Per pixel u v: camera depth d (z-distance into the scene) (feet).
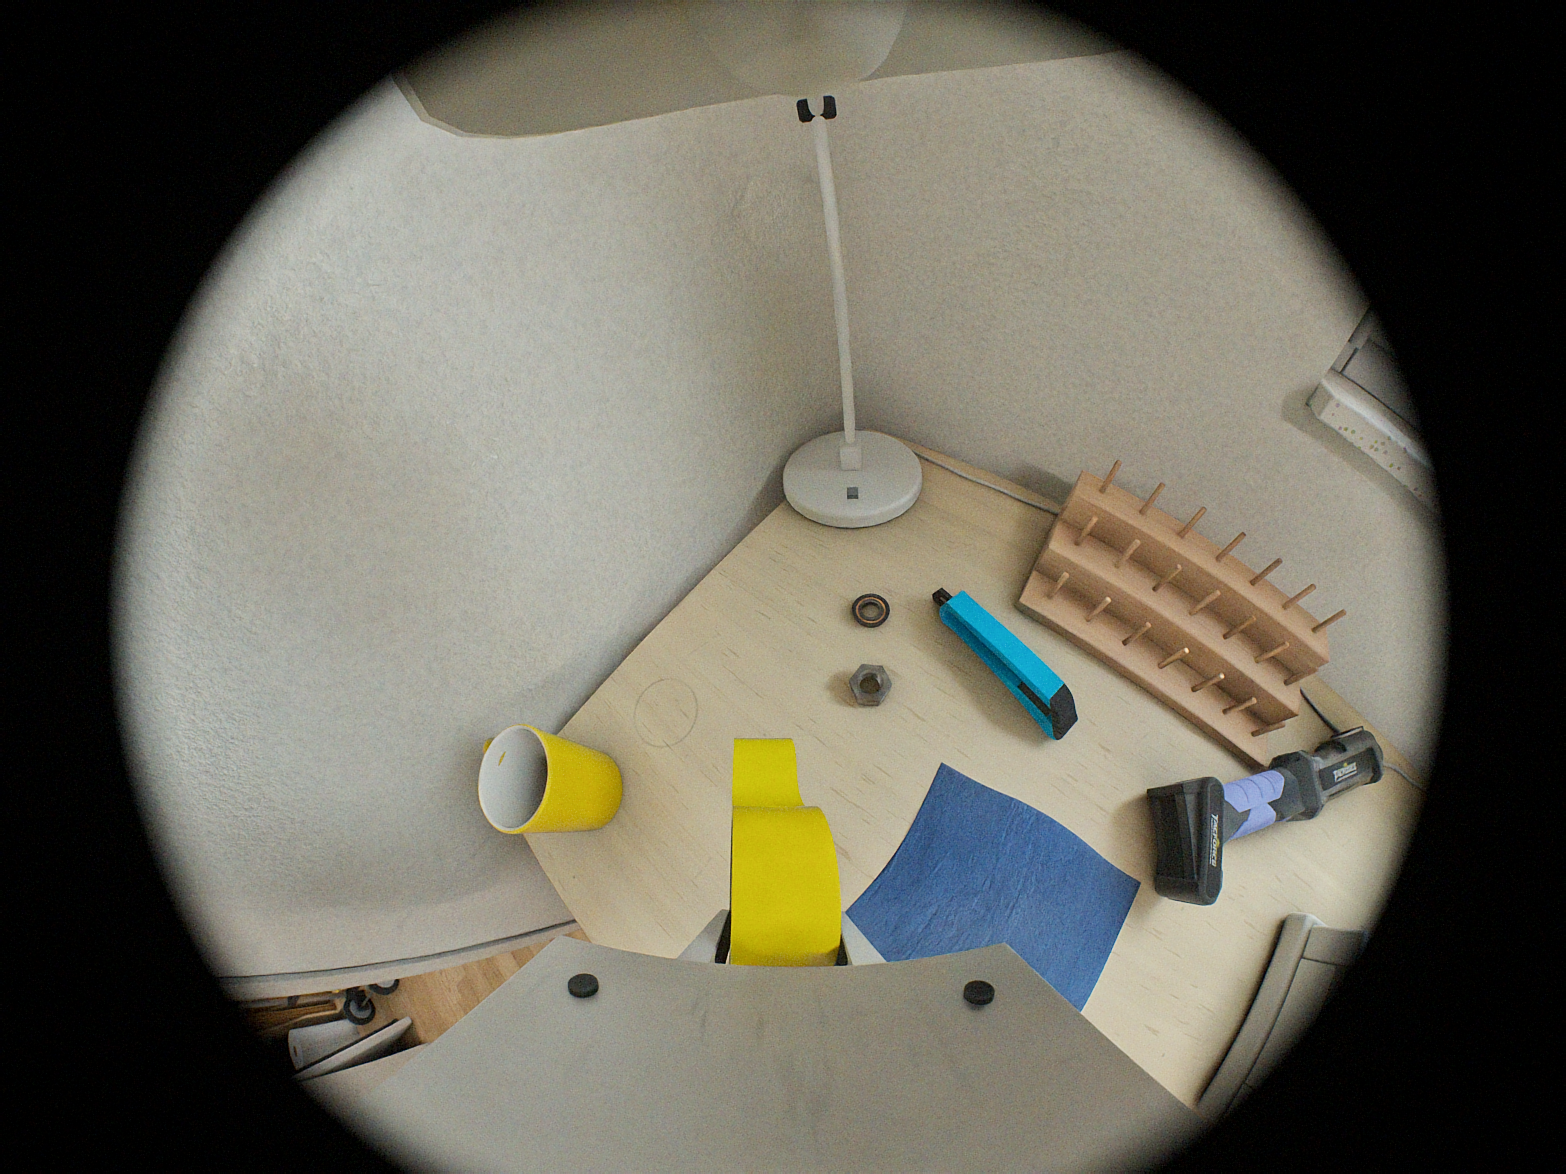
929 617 1.022
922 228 0.763
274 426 0.262
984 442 1.279
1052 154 0.383
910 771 0.829
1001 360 0.972
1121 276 0.520
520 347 0.556
